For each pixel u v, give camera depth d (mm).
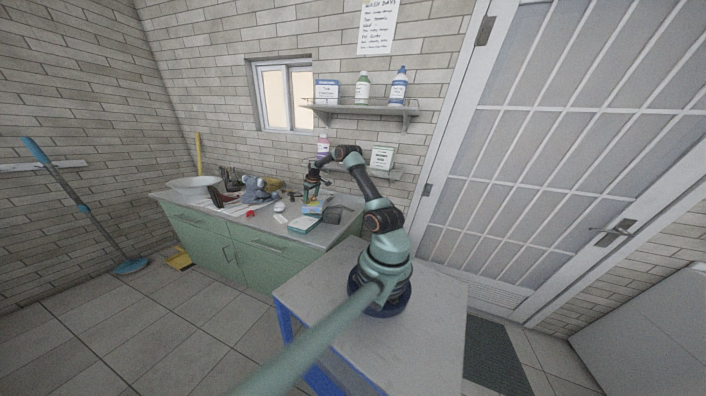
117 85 1046
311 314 410
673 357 643
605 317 863
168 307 1028
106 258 1204
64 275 1066
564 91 600
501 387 794
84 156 1012
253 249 865
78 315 954
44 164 858
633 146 601
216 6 863
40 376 726
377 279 291
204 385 735
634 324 762
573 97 593
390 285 352
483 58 626
